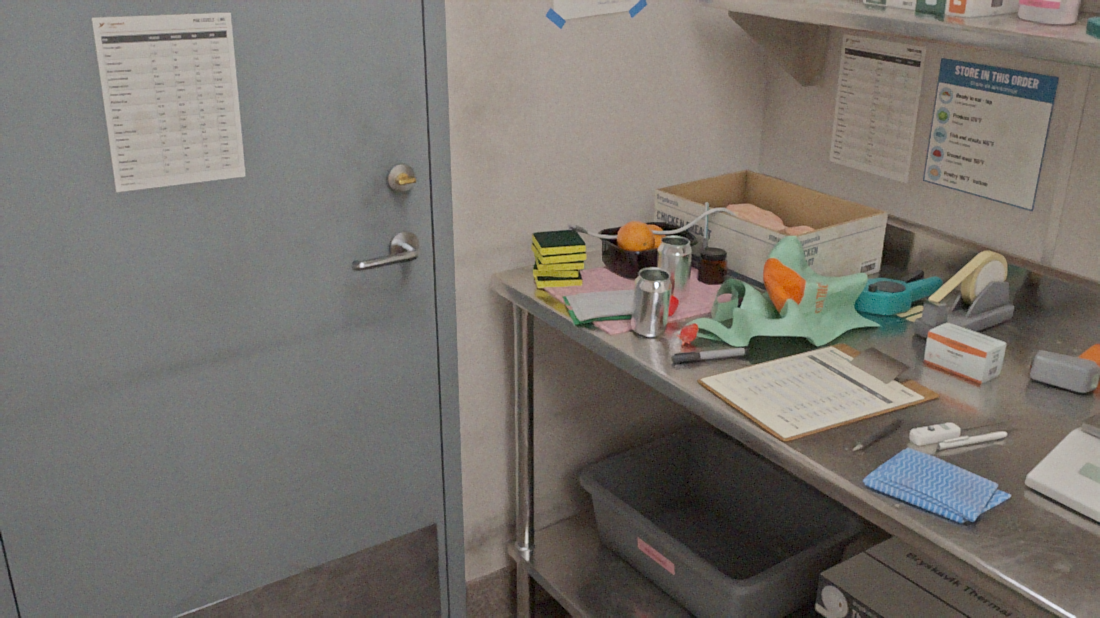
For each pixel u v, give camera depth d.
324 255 2.017
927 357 1.812
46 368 1.801
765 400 1.681
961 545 1.336
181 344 1.918
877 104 2.251
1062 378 1.721
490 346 2.318
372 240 2.063
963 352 1.754
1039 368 1.741
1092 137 1.882
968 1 1.774
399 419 2.240
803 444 1.564
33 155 1.681
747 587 2.034
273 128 1.880
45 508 1.881
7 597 1.895
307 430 2.124
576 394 2.508
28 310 1.754
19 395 1.792
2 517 1.845
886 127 2.245
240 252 1.922
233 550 2.122
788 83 2.452
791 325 1.824
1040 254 2.013
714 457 2.560
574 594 2.286
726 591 2.047
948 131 2.120
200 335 1.933
